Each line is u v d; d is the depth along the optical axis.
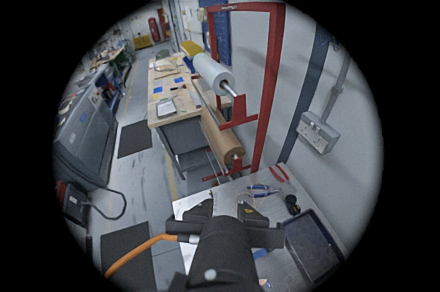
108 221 1.512
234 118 0.522
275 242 0.167
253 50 0.713
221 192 0.681
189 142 1.452
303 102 0.529
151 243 0.151
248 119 0.548
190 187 1.724
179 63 2.058
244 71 0.881
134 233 1.411
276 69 0.400
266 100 0.471
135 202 1.651
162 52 2.330
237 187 0.690
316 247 0.488
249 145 1.196
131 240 1.366
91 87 1.993
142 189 1.760
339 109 0.401
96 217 1.547
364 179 0.377
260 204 0.627
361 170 0.382
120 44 4.926
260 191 0.666
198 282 0.081
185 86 1.428
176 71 1.776
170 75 1.747
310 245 0.497
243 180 0.711
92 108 1.931
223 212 0.619
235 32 0.805
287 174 0.710
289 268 0.460
